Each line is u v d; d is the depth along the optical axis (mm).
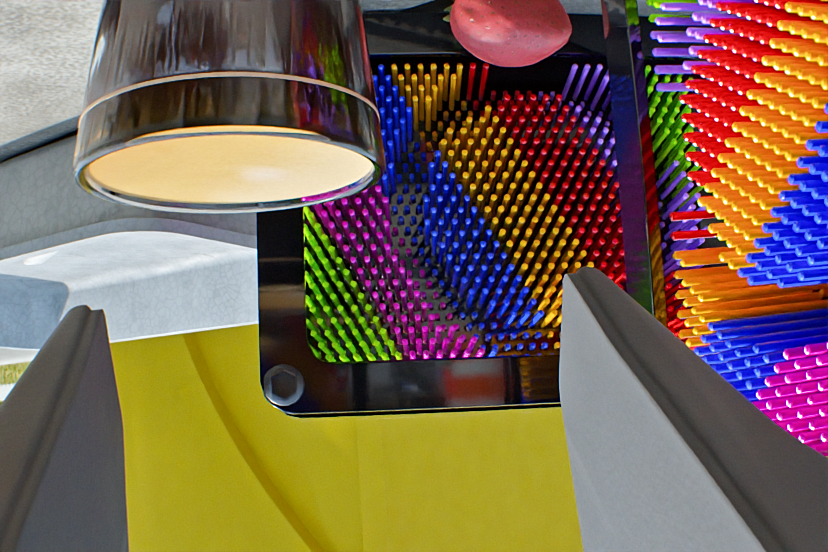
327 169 171
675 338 75
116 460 82
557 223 255
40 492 59
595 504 82
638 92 174
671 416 66
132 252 508
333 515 1122
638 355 73
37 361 72
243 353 1234
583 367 83
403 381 239
